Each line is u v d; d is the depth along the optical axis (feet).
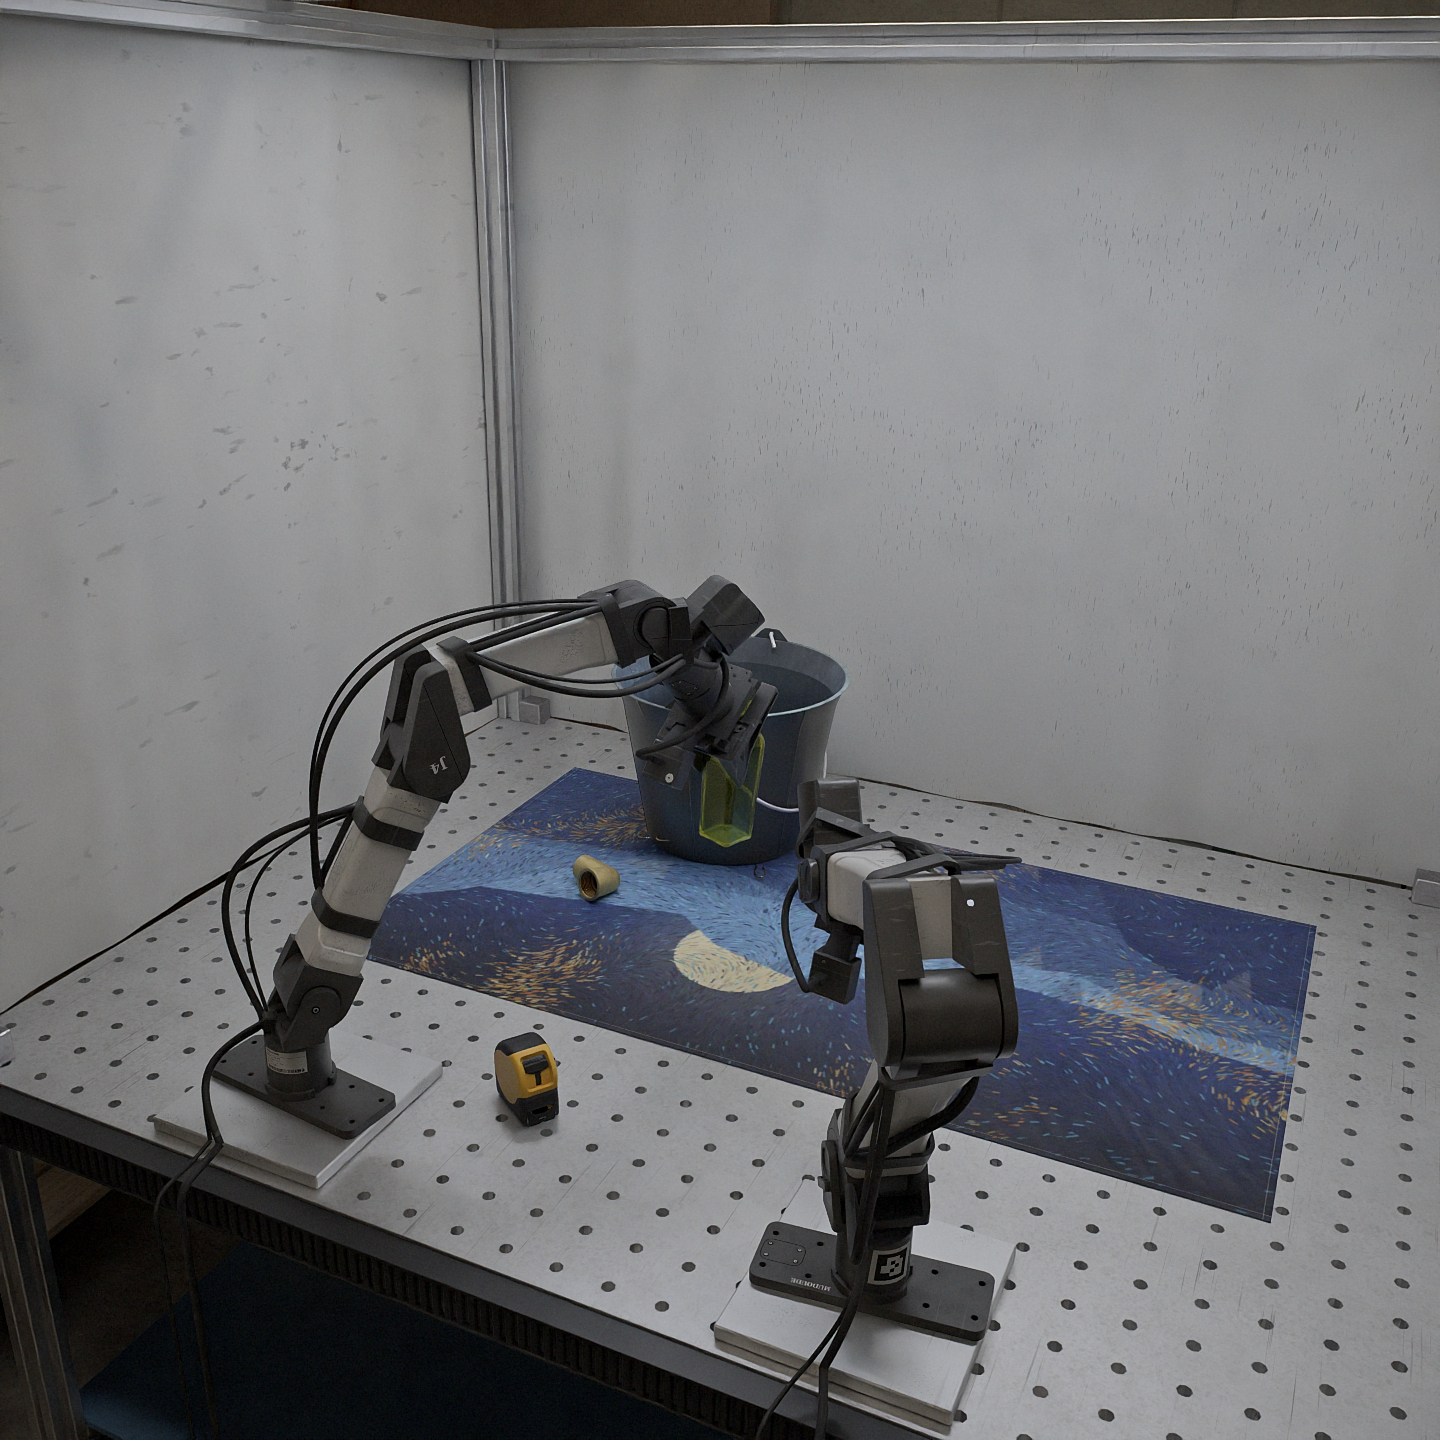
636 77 6.531
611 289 6.956
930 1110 3.420
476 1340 6.115
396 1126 4.648
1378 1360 3.825
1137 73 5.667
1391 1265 4.154
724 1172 4.472
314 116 5.848
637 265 6.835
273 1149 4.455
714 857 6.334
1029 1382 3.734
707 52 6.206
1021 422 6.343
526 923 5.858
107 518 5.266
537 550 7.647
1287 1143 4.659
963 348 6.329
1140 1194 4.415
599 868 6.043
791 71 6.243
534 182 6.928
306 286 6.000
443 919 5.875
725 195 6.546
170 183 5.275
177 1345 4.479
